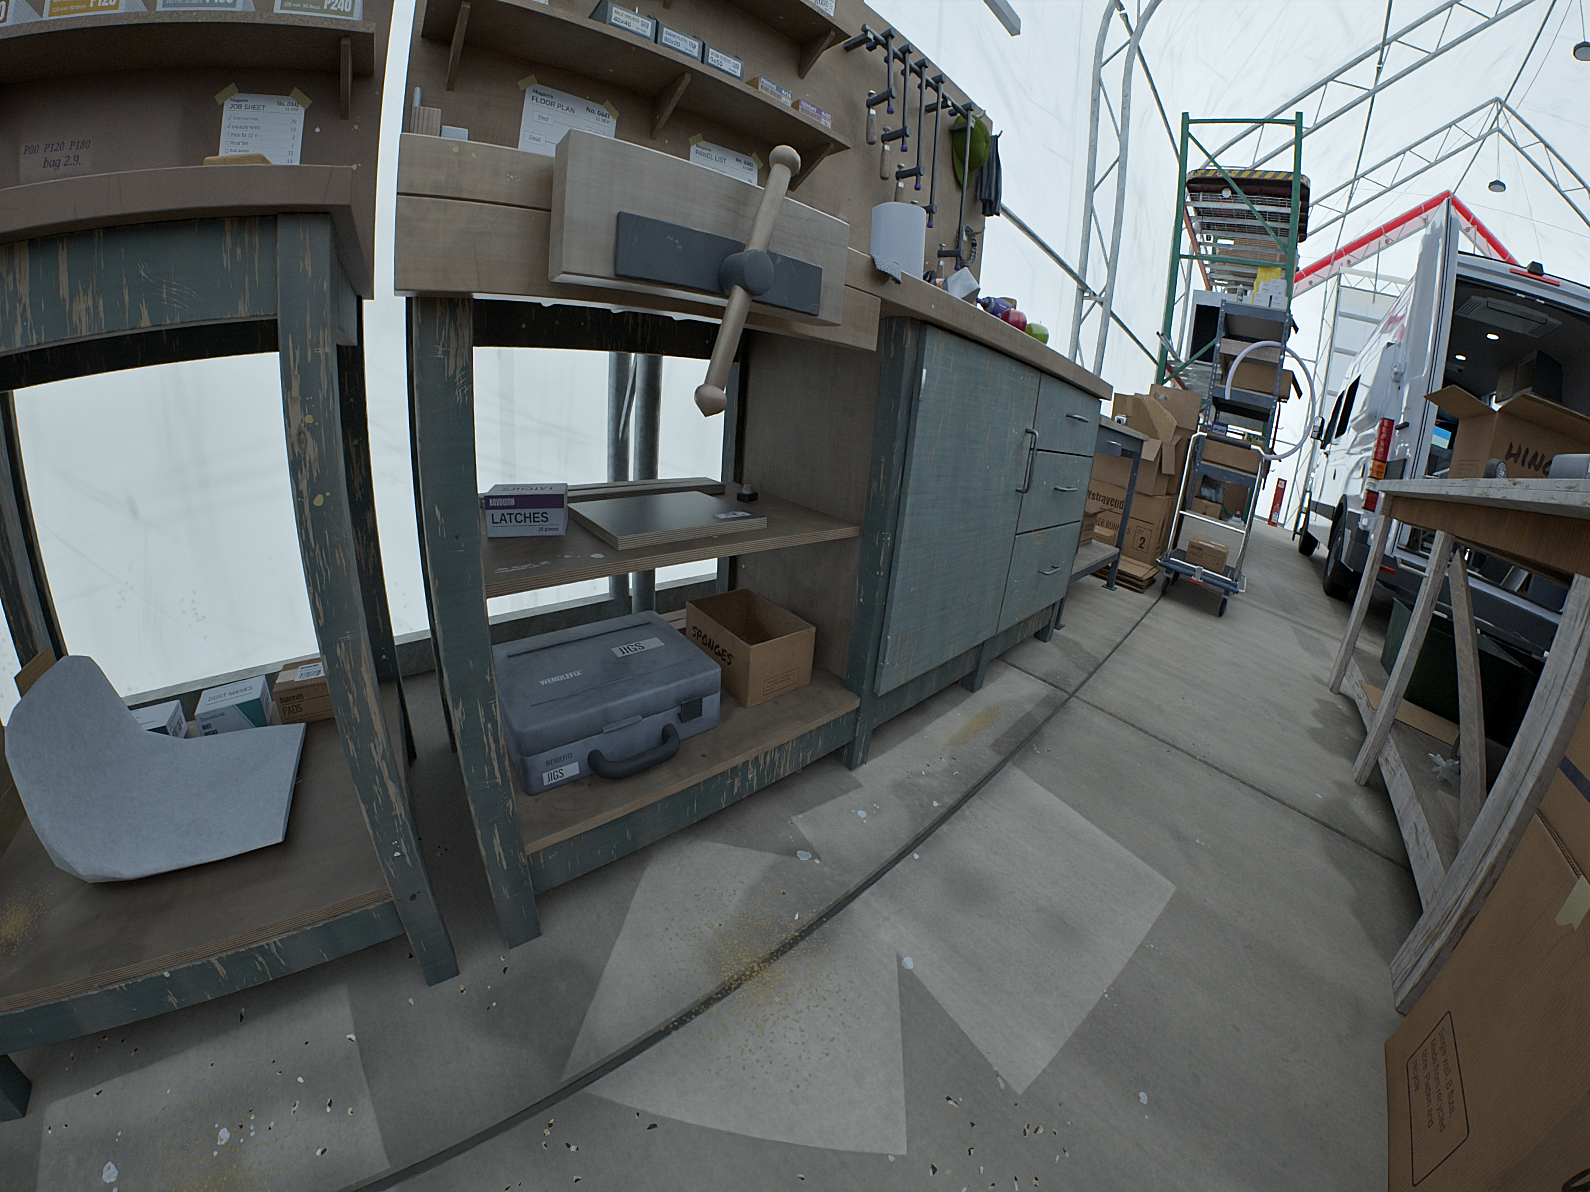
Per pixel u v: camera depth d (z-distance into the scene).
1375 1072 0.430
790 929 0.778
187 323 0.271
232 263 0.282
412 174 0.332
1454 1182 0.194
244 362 0.826
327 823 0.580
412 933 0.548
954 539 1.144
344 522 0.408
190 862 0.414
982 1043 0.611
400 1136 0.404
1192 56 3.280
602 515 0.847
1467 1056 0.274
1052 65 2.561
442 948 0.583
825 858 0.921
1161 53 3.225
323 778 0.650
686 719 0.887
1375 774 1.149
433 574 0.486
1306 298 8.095
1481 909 0.364
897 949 0.754
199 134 0.448
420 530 0.877
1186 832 0.989
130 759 0.455
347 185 0.312
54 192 0.144
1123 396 3.146
